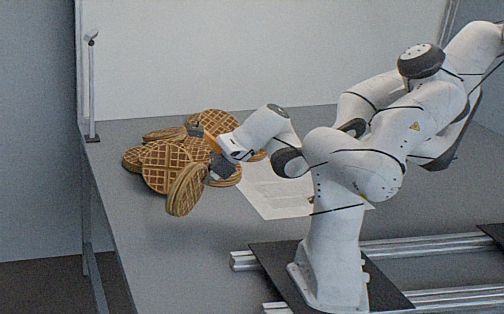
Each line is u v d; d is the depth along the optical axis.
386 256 1.563
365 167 1.226
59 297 2.718
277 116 1.527
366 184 1.218
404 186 1.903
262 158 2.108
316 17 2.383
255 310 1.416
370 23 2.410
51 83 2.583
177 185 1.597
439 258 1.560
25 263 2.967
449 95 1.269
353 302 1.335
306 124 2.381
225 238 1.691
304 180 1.970
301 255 1.447
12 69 2.537
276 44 2.423
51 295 2.734
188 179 1.592
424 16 2.412
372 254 1.565
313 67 2.480
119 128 2.438
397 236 1.659
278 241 1.592
